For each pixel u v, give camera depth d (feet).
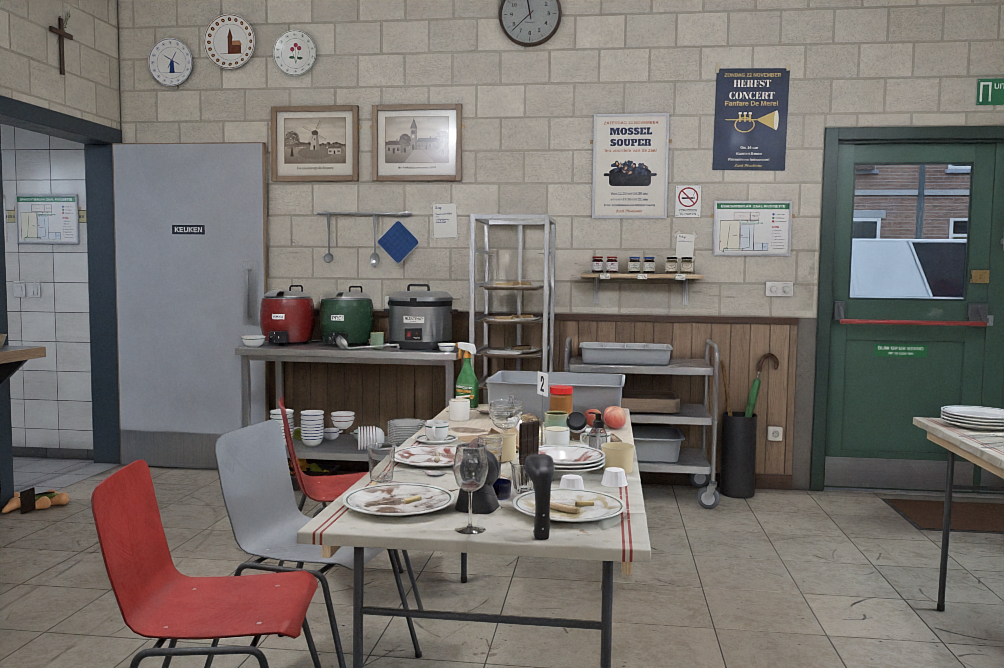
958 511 15.139
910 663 9.235
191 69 17.515
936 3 15.568
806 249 16.216
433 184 17.055
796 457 16.558
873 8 15.720
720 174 16.306
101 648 9.385
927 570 12.147
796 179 16.133
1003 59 15.494
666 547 13.036
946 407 10.687
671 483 16.857
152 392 17.746
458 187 16.985
